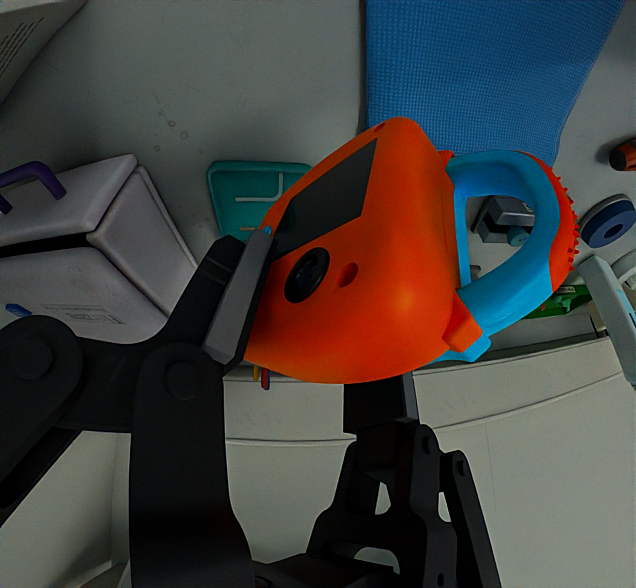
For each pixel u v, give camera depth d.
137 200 0.137
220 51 0.093
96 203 0.102
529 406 0.345
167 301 0.182
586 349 0.398
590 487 0.280
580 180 0.154
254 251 0.055
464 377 0.379
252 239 0.056
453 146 0.133
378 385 0.067
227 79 0.107
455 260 0.051
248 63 0.101
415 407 0.059
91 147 0.123
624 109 0.091
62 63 0.072
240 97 0.117
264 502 0.311
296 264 0.051
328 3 0.077
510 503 0.294
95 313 0.130
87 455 0.257
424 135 0.057
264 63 0.102
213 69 0.100
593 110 0.100
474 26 0.076
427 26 0.080
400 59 0.094
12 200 0.110
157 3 0.065
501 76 0.096
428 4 0.071
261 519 0.295
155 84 0.100
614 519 0.229
